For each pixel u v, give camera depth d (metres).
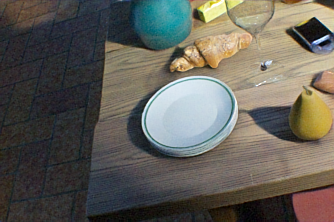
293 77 0.791
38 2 2.925
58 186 1.798
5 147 2.051
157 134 0.755
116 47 0.997
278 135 0.715
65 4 2.788
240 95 0.796
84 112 2.052
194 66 0.868
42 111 2.144
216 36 0.857
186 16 0.903
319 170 0.651
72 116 2.056
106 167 0.774
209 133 0.725
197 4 1.019
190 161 0.731
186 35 0.934
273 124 0.732
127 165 0.763
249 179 0.677
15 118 2.172
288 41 0.853
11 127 2.135
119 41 1.009
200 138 0.724
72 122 2.029
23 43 2.625
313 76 0.775
